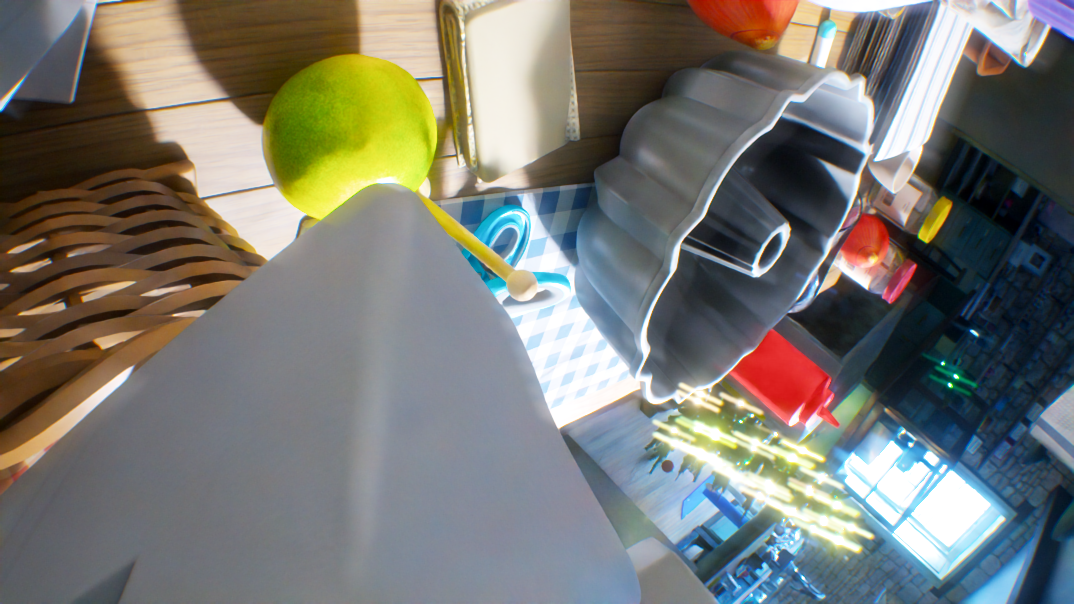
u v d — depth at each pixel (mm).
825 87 418
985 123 1785
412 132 243
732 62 388
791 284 544
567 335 533
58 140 210
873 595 7039
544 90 331
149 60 217
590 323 546
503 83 312
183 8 214
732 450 2429
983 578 5840
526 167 389
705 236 444
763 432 2529
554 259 459
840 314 1937
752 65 379
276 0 237
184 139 246
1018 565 5116
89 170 225
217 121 252
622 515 2665
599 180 392
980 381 5485
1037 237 4963
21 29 76
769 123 335
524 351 54
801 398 528
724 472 2480
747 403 2232
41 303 158
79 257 173
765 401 558
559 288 370
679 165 354
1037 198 4368
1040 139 1650
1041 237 4696
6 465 121
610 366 618
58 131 208
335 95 227
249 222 291
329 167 231
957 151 4907
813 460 2910
